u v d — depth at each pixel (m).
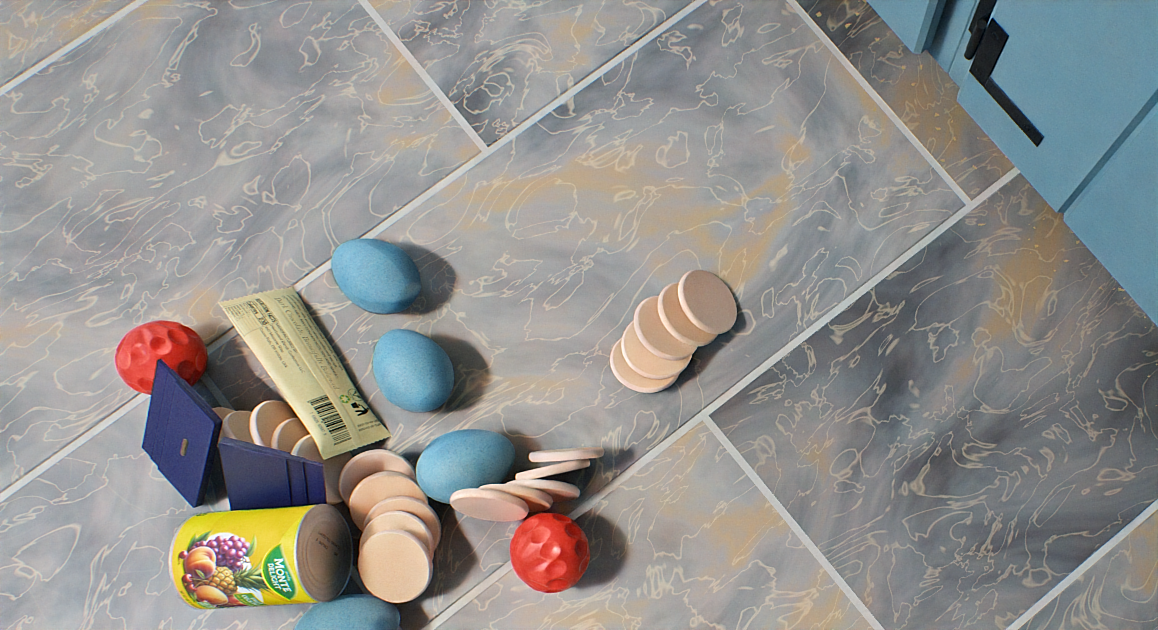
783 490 0.849
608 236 0.879
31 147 0.870
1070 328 0.882
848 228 0.889
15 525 0.819
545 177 0.885
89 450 0.831
